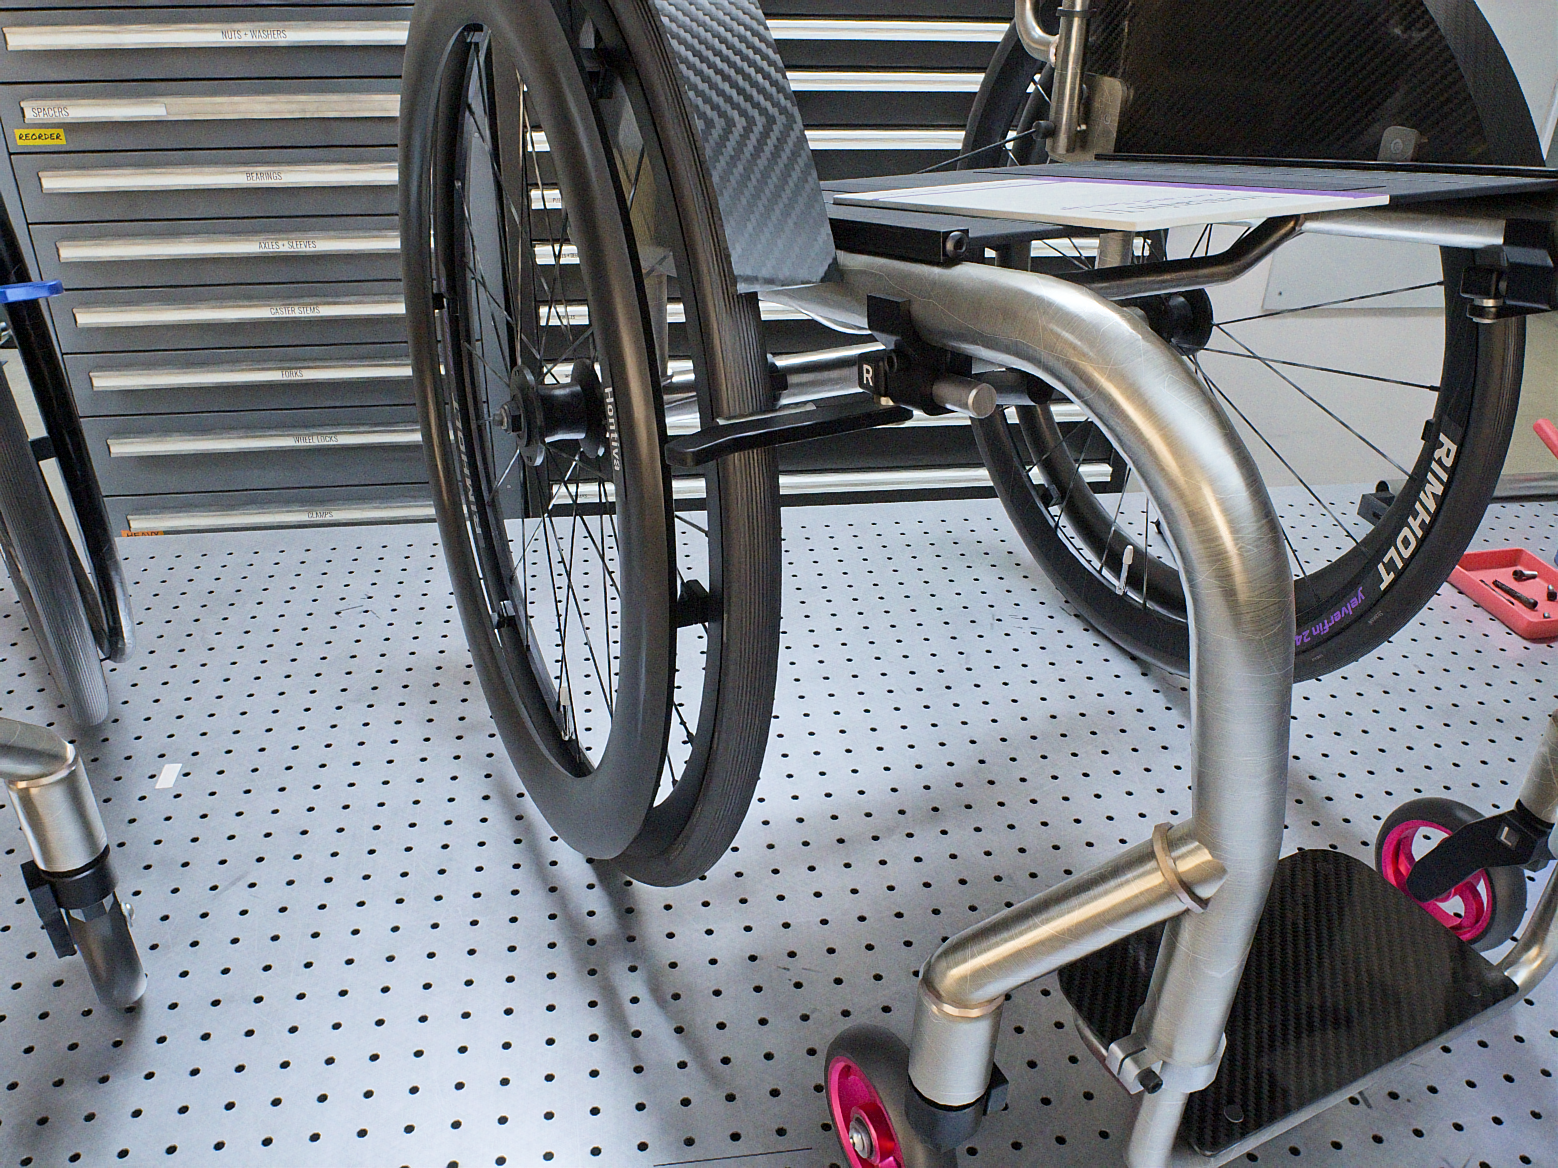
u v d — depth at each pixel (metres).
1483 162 0.644
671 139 0.491
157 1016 0.708
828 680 1.029
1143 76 0.855
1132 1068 0.472
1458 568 1.181
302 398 2.029
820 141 1.798
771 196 0.472
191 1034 0.698
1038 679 1.037
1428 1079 0.689
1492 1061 0.700
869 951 0.768
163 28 1.701
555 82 0.516
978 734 0.968
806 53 1.758
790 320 1.958
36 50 1.714
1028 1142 0.652
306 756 0.924
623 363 0.499
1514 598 1.169
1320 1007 0.606
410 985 0.735
